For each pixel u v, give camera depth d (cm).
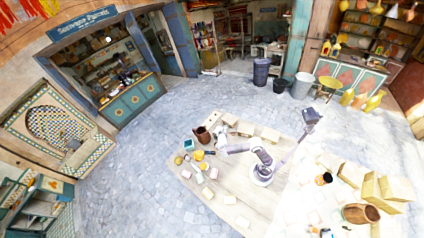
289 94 227.9
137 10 190.4
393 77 142.8
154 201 139.3
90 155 191.3
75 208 138.6
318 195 53.3
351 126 141.7
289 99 218.2
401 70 120.9
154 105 319.3
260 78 248.9
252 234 50.2
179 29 255.5
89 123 197.1
